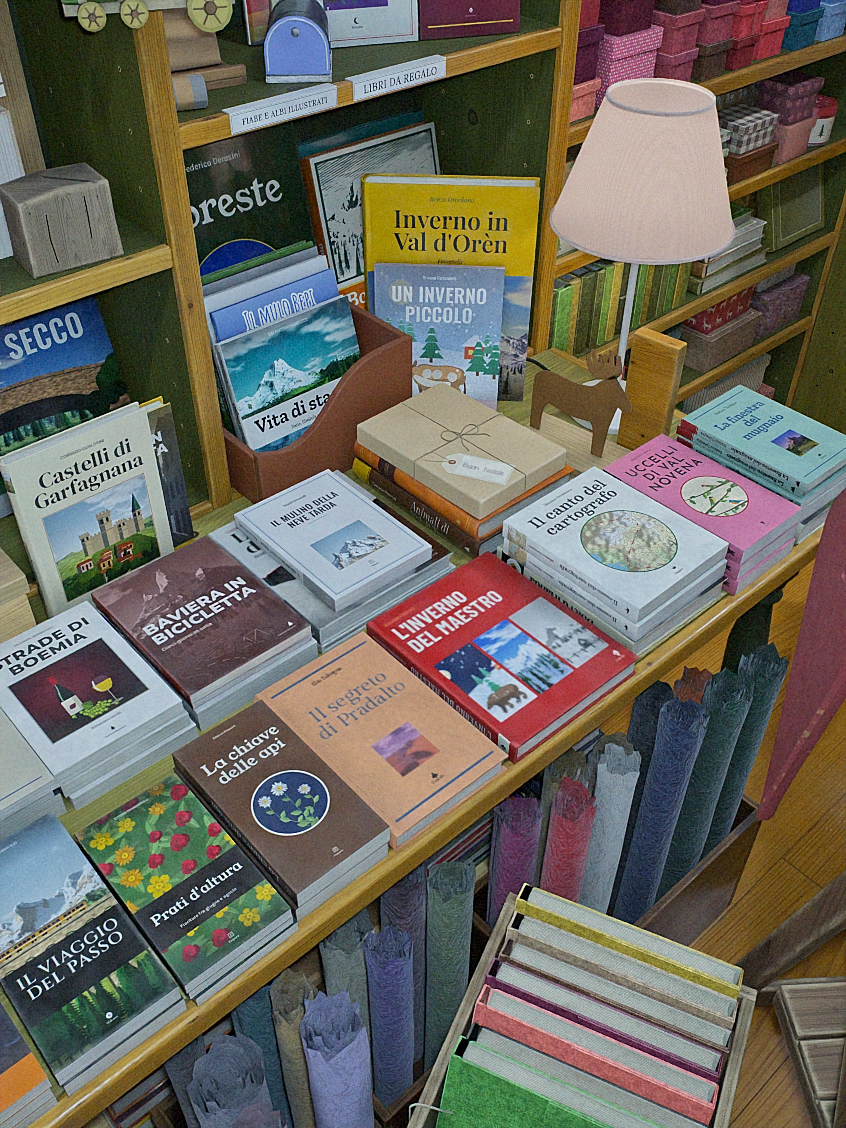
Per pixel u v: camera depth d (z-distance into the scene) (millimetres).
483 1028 936
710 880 1499
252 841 973
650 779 1290
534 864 1305
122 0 970
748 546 1256
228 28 1405
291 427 1461
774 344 2354
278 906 924
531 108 1526
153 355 1361
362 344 1518
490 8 1371
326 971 1199
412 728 1101
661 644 1238
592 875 1295
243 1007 1099
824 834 1786
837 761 1904
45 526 1141
